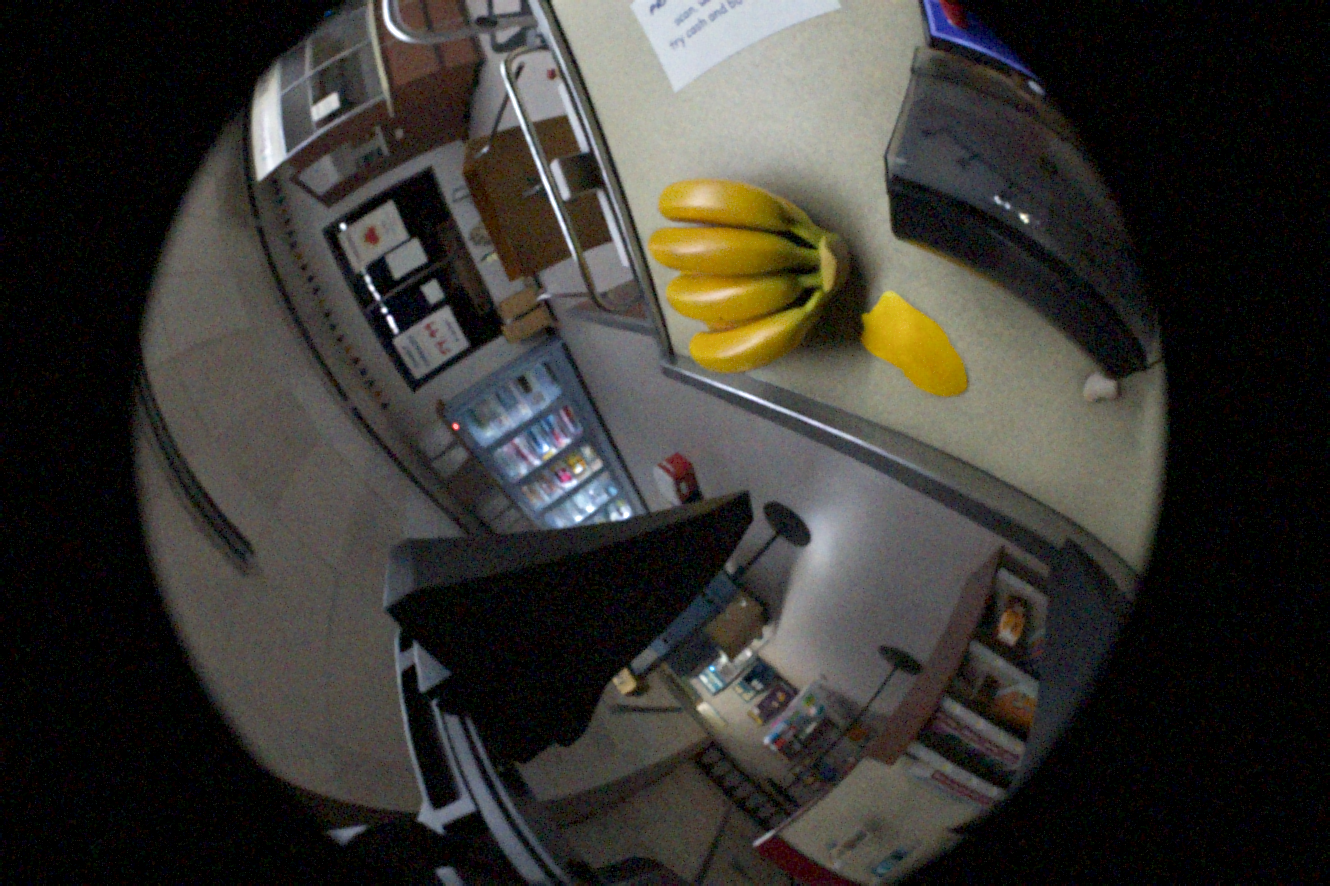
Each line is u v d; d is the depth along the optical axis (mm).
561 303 3387
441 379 3732
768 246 136
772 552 2583
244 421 860
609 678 55
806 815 424
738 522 73
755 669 7381
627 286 803
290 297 1730
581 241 562
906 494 1057
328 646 799
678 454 3059
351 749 427
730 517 70
